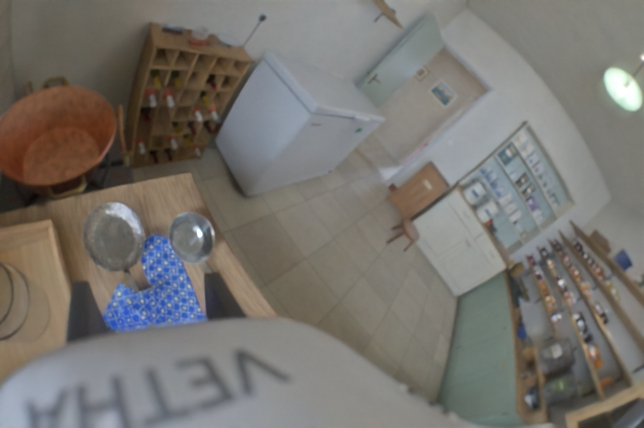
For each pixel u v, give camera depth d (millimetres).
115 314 175
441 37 2364
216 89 1040
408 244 2735
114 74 725
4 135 152
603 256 1146
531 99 2145
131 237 261
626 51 492
